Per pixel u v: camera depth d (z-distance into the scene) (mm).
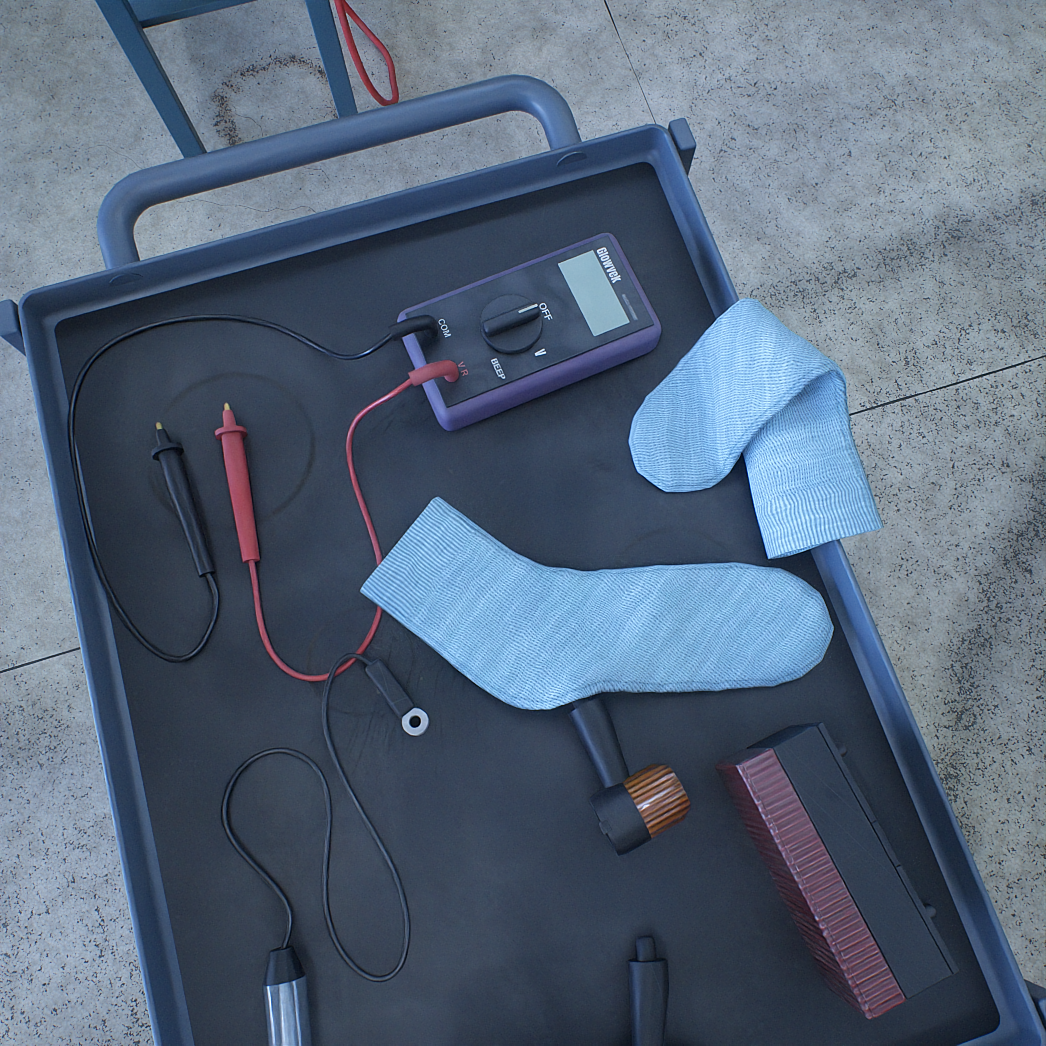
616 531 527
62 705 1328
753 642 502
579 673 489
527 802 487
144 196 557
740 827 484
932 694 1336
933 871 479
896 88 1617
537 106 576
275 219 1543
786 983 464
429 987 463
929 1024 460
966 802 1296
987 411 1454
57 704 1329
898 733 492
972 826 1288
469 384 518
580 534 527
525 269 537
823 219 1546
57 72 1620
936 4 1665
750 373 506
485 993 463
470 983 464
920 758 474
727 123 1596
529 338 521
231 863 479
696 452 531
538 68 1626
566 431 543
